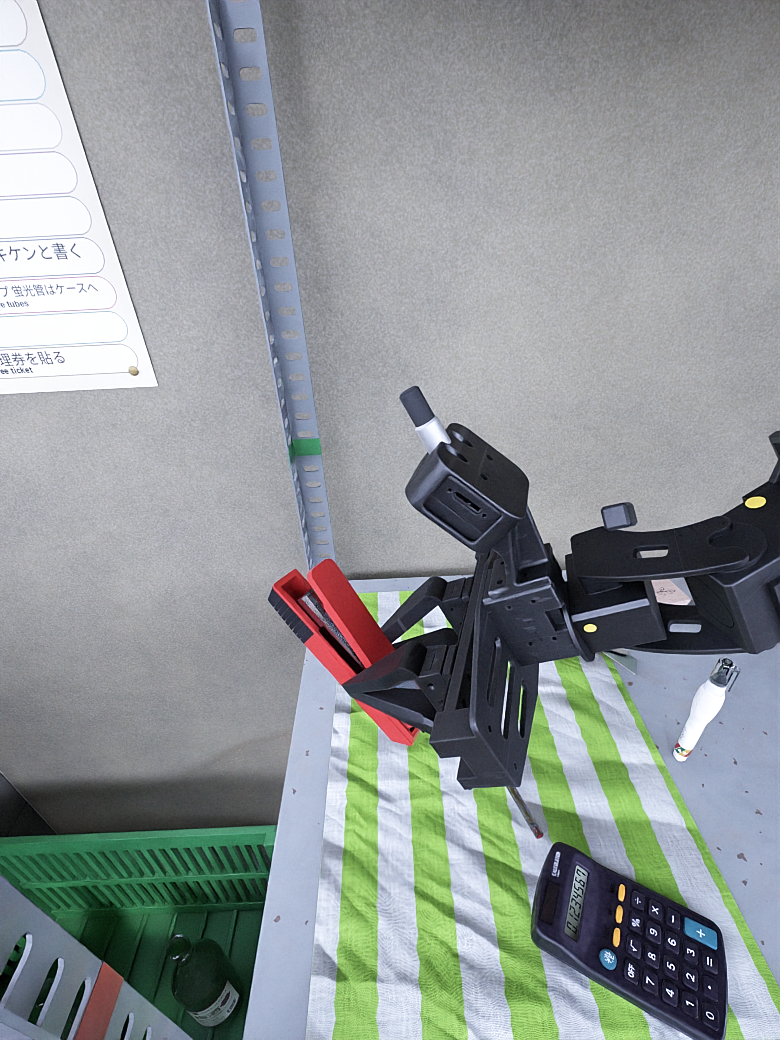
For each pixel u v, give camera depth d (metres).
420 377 0.518
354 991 0.300
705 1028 0.272
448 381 0.521
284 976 0.308
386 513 0.613
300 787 0.408
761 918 0.322
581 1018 0.286
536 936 0.308
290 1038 0.285
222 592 0.681
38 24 0.362
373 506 0.607
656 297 0.479
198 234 0.440
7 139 0.399
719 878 0.341
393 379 0.518
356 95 0.390
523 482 0.220
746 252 0.458
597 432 0.558
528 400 0.535
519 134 0.406
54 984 0.142
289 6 0.361
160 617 0.705
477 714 0.191
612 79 0.387
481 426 0.551
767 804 0.381
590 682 0.482
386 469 0.579
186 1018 0.846
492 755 0.192
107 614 0.700
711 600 0.204
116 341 0.489
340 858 0.362
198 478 0.580
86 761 0.907
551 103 0.395
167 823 1.046
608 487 0.599
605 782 0.400
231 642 0.738
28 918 0.132
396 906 0.336
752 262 0.463
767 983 0.295
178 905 0.954
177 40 0.370
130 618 0.705
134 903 0.959
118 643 0.734
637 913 0.316
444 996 0.297
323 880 0.350
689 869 0.346
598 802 0.387
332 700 0.478
